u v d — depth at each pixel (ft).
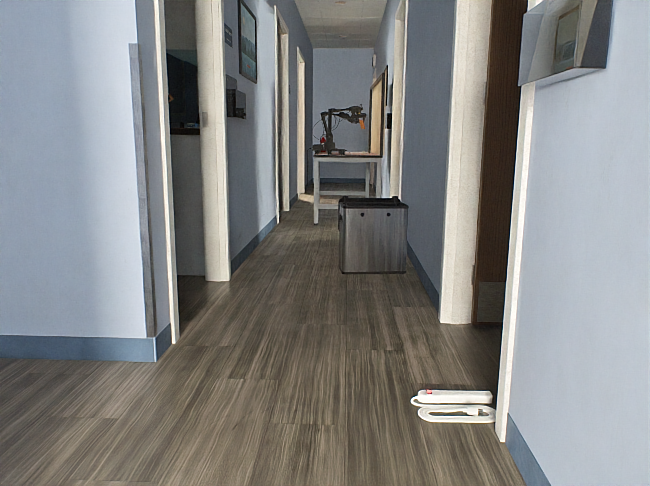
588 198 3.542
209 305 9.527
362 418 5.691
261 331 8.255
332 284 10.993
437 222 9.460
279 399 6.093
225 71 10.798
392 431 5.441
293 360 7.177
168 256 7.477
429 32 10.799
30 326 7.071
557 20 3.888
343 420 5.647
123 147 6.554
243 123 12.729
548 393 4.179
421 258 11.409
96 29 6.295
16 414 5.711
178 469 4.783
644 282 2.860
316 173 18.339
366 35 31.466
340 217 12.200
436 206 9.595
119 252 6.820
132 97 6.427
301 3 24.258
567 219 3.874
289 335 8.096
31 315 7.040
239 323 8.606
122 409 5.836
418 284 11.052
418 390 6.343
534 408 4.482
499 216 8.151
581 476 3.576
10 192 6.725
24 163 6.645
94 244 6.813
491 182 8.061
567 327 3.842
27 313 7.036
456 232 8.379
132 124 6.495
